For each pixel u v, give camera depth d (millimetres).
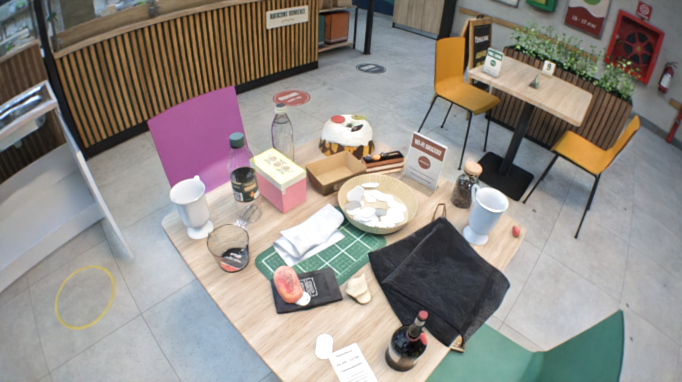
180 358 1154
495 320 1379
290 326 587
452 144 2506
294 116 2684
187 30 2263
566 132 1924
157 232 1655
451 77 2268
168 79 2366
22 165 1672
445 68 2180
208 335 1253
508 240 780
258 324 584
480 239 764
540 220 1905
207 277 652
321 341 567
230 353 1206
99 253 1494
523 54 2356
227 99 1255
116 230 1247
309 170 868
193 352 1184
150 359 1125
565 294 1478
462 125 2762
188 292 1401
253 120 2609
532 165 2377
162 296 1365
